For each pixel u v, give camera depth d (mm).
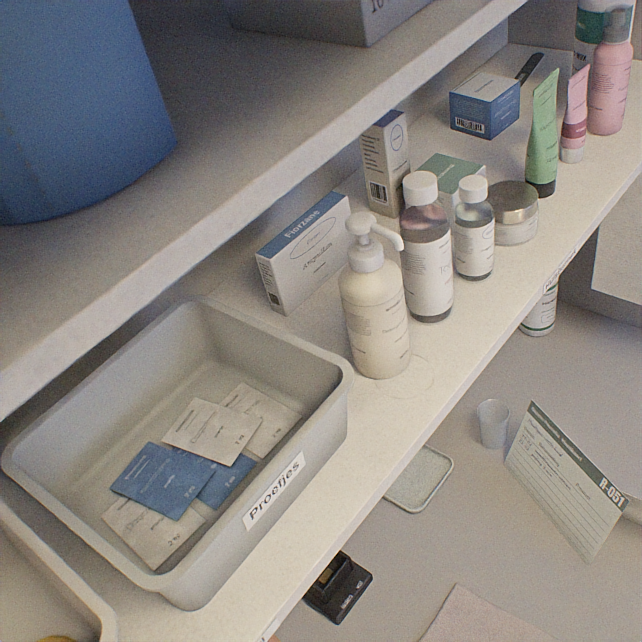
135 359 626
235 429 620
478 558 1045
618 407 1197
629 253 1069
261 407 638
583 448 1151
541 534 1056
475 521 1090
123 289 288
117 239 310
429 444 1209
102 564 557
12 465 543
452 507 1114
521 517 1081
